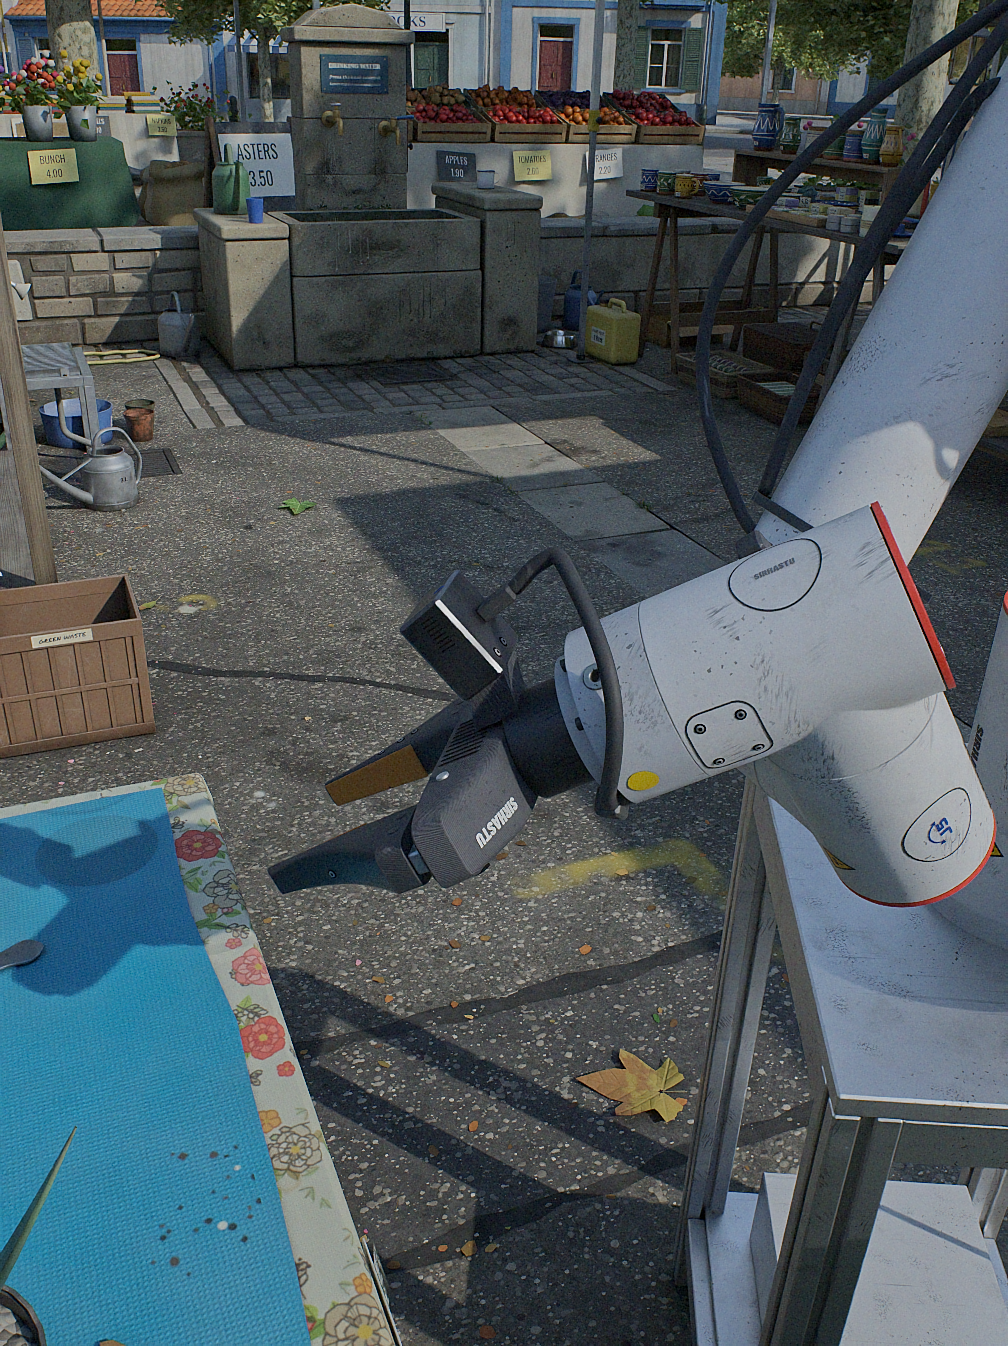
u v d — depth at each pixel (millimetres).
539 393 4927
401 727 2402
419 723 2419
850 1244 692
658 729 451
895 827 487
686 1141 1484
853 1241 690
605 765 454
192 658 2655
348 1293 506
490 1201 1397
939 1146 651
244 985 676
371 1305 501
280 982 1725
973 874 520
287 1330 488
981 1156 653
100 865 771
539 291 5927
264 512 3529
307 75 5160
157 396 4725
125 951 697
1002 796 732
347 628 2817
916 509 550
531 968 1767
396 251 5161
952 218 526
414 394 4857
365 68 5236
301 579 3077
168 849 788
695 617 449
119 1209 538
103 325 5539
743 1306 1125
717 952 1810
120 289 5505
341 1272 515
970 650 2798
